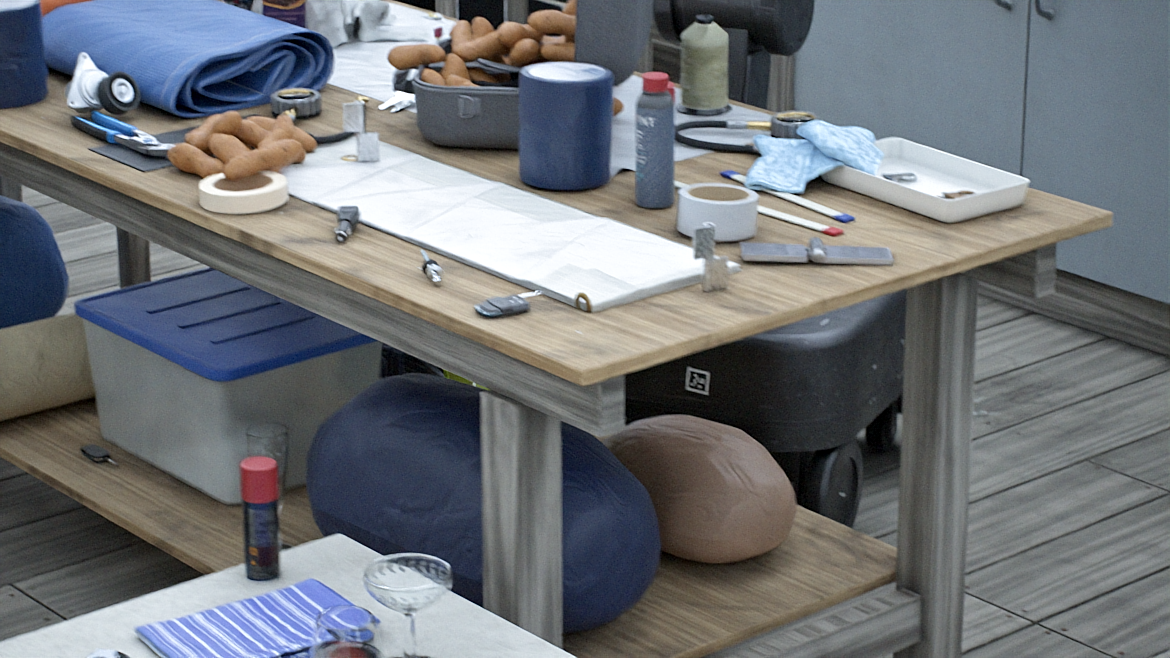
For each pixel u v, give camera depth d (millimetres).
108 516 4285
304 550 3578
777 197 3837
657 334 3338
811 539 4173
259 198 3768
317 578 3500
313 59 4308
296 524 4226
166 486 4360
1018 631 4407
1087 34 5408
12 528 4772
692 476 4037
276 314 4418
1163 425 5183
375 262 3585
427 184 3878
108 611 3414
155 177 3927
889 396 4749
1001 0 5553
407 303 3461
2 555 4663
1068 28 5440
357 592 3463
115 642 3336
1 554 4666
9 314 5201
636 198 3798
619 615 3845
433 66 4114
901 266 3567
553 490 3499
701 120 4123
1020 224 3725
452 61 4080
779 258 3568
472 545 3789
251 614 3382
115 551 4684
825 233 3687
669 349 3308
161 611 3414
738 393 4551
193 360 4224
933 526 3992
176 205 3822
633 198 3833
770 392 4530
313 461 4049
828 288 3490
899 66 5801
